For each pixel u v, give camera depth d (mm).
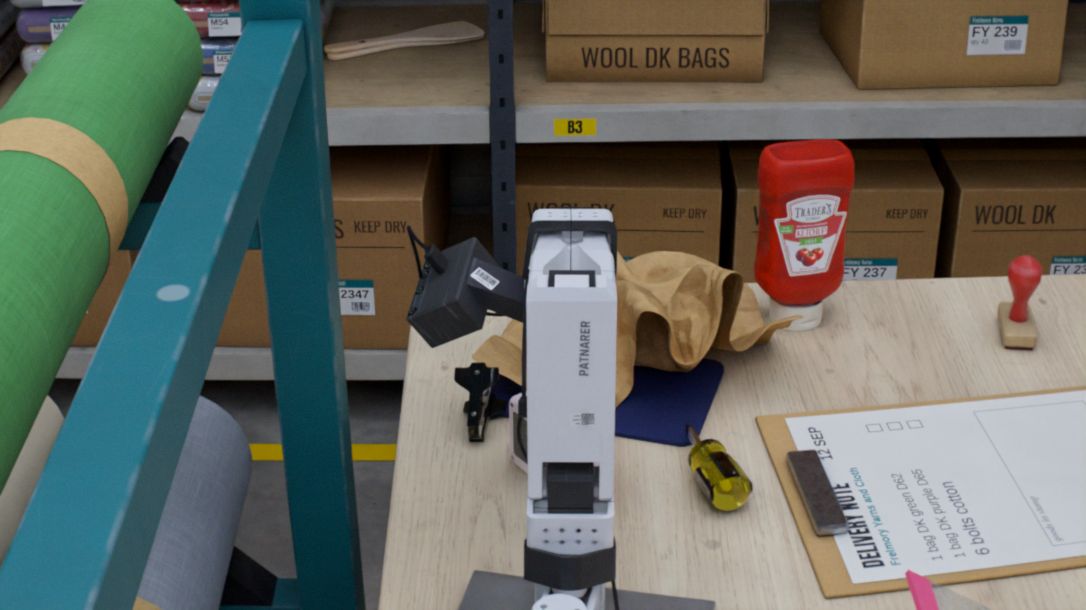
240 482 1287
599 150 2875
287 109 971
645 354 1290
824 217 1313
